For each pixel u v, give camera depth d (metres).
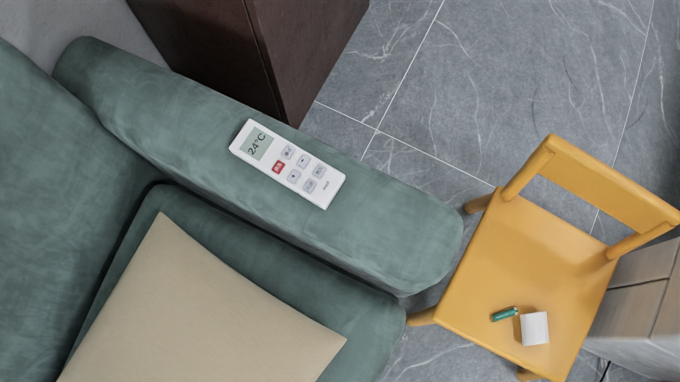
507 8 1.419
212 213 0.885
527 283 0.970
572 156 0.782
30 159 0.664
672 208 0.758
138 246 0.860
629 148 1.321
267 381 0.725
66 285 0.831
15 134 0.620
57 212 0.755
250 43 0.845
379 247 0.704
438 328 1.224
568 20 1.412
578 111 1.346
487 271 0.977
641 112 1.346
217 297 0.754
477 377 1.195
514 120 1.340
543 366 0.933
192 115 0.736
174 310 0.742
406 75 1.370
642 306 0.855
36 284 0.757
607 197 0.817
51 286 0.794
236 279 0.779
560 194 1.294
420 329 1.224
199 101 0.744
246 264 0.853
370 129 1.337
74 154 0.746
